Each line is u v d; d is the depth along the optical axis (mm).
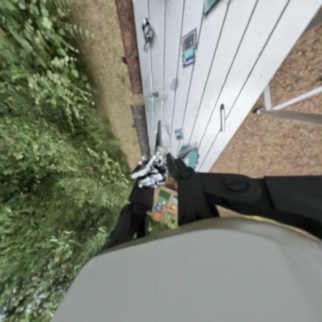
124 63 871
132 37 702
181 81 355
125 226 51
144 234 58
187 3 236
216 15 228
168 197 1150
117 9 617
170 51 313
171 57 322
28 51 649
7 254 2054
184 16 252
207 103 363
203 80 323
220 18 229
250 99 298
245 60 253
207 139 462
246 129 840
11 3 524
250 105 308
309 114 357
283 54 220
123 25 654
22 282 3424
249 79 272
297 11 182
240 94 302
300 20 187
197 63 302
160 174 68
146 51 344
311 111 601
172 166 55
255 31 218
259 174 1061
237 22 221
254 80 269
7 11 562
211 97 344
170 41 297
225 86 307
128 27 662
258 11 201
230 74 284
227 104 335
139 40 332
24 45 596
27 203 2078
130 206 66
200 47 276
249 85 280
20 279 3409
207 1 214
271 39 215
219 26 237
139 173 63
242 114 333
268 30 210
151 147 725
